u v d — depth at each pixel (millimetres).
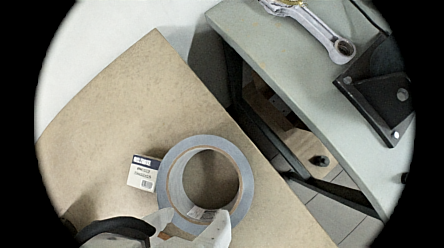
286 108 690
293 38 296
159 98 254
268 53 294
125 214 224
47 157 257
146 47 276
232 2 326
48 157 256
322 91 271
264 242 200
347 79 251
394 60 184
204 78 575
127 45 290
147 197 226
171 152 189
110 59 288
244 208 170
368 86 227
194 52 433
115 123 254
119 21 244
